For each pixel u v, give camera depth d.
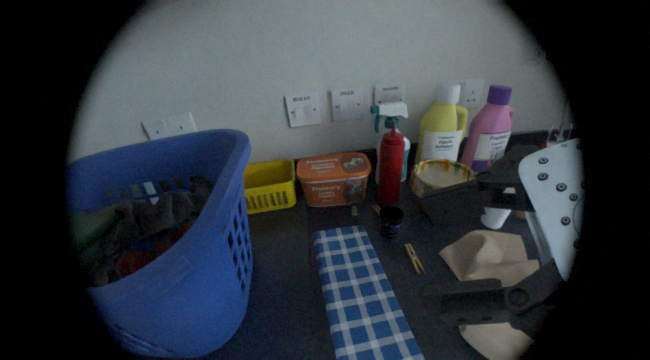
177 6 0.431
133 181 0.426
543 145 0.670
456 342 0.300
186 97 0.548
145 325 0.195
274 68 0.539
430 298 0.114
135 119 0.557
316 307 0.372
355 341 0.311
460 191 0.152
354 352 0.298
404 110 0.536
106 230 0.325
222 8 0.451
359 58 0.548
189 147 0.412
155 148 0.404
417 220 0.517
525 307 0.082
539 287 0.083
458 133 0.545
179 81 0.524
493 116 0.525
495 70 0.591
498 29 0.525
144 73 0.499
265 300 0.390
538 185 0.111
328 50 0.530
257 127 0.617
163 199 0.319
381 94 0.596
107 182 0.420
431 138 0.556
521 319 0.083
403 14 0.498
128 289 0.140
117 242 0.289
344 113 0.615
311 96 0.580
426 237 0.473
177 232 0.384
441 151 0.572
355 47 0.532
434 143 0.562
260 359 0.309
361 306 0.356
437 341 0.306
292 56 0.529
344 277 0.402
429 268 0.411
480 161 0.588
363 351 0.299
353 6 0.480
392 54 0.549
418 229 0.494
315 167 0.571
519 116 0.683
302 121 0.614
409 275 0.404
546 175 0.111
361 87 0.583
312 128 0.637
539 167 0.118
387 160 0.504
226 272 0.275
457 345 0.296
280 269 0.442
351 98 0.594
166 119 0.559
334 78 0.569
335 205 0.588
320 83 0.572
